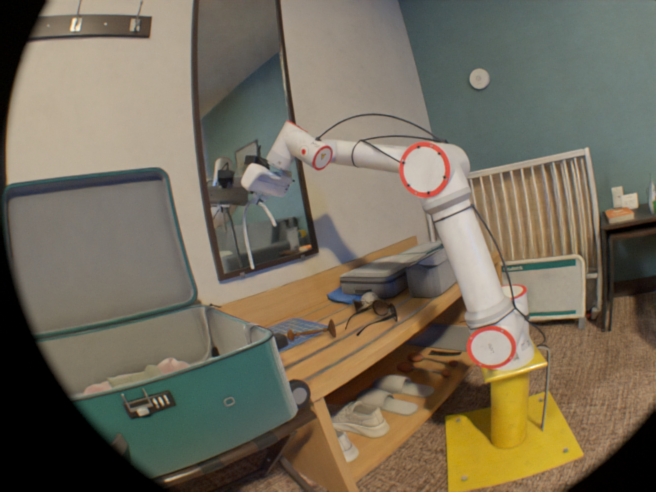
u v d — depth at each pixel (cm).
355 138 168.1
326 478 67.1
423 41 223.0
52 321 48.9
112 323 61.1
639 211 122.9
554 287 148.4
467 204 69.6
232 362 46.8
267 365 51.6
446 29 209.9
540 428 75.6
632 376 77.2
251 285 112.3
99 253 68.7
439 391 107.9
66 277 57.7
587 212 143.8
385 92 195.0
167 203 90.7
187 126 103.3
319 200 144.0
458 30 204.2
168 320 73.1
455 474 67.1
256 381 49.0
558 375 104.0
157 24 95.1
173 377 38.2
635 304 128.6
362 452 78.2
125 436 27.3
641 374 74.8
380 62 197.0
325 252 141.4
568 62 159.6
